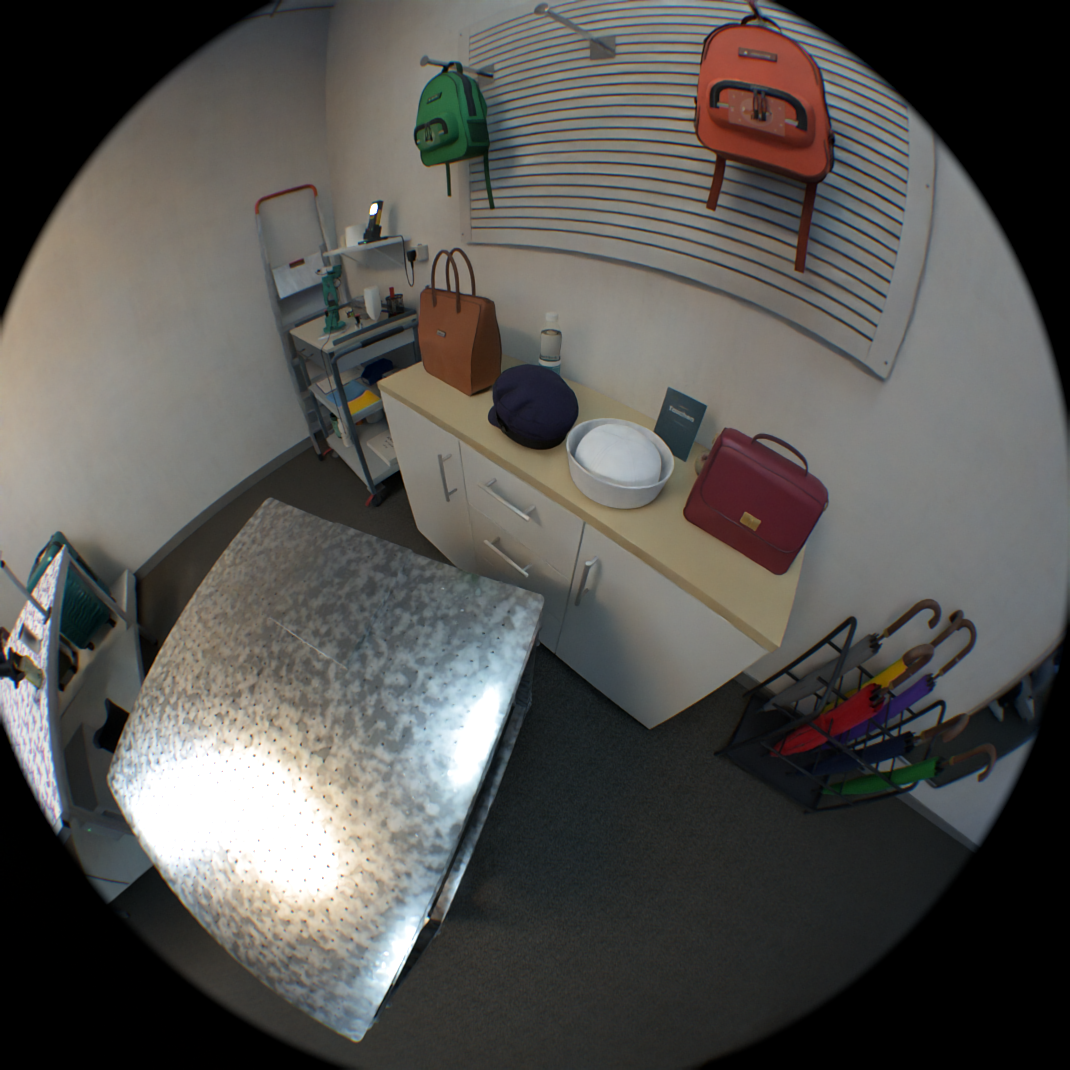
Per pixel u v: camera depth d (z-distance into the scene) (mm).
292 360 1691
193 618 504
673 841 794
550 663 1283
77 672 648
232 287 1194
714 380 728
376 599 562
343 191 1199
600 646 942
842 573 668
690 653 668
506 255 921
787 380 585
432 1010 299
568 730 1109
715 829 795
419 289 1303
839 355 458
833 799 724
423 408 931
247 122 540
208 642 477
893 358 342
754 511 532
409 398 973
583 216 659
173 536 1528
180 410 1289
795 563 588
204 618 509
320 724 421
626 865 756
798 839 662
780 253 418
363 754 401
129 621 923
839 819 646
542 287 917
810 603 791
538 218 749
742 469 521
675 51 197
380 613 559
